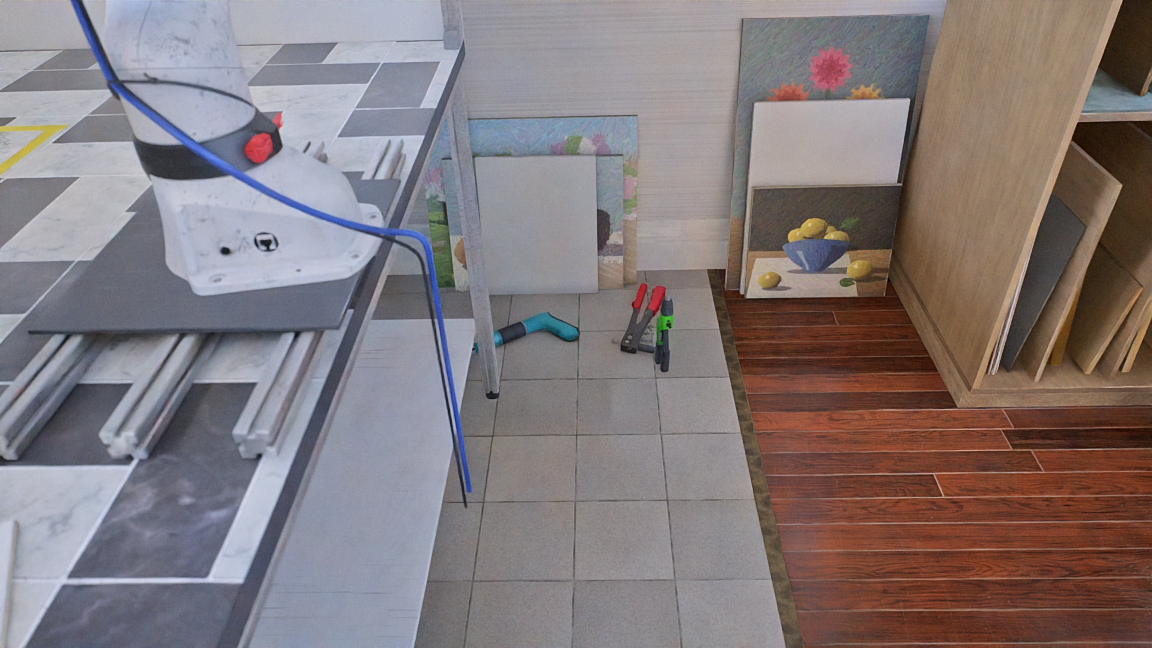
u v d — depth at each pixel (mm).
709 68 2073
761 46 2008
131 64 680
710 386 2004
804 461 1794
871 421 1888
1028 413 1894
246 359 752
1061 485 1718
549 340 2171
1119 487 1709
